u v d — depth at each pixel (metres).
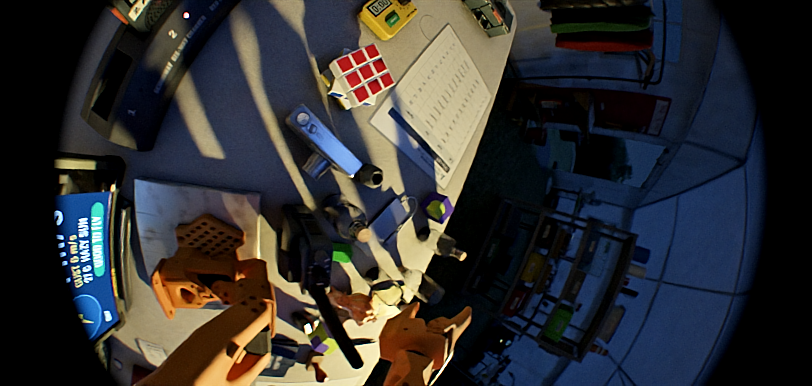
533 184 3.006
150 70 0.061
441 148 0.379
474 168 1.758
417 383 0.093
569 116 1.804
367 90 0.207
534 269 1.620
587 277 3.219
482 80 0.421
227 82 0.150
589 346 0.934
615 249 2.958
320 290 0.146
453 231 1.757
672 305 0.890
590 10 0.608
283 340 0.239
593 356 2.015
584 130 1.701
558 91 1.582
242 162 0.183
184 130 0.128
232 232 0.164
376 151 0.295
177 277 0.089
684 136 0.838
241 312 0.088
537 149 2.837
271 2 0.147
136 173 0.088
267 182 0.207
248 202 0.183
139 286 0.082
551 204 3.923
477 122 0.436
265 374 0.204
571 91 1.473
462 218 1.796
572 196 4.133
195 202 0.141
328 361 0.309
